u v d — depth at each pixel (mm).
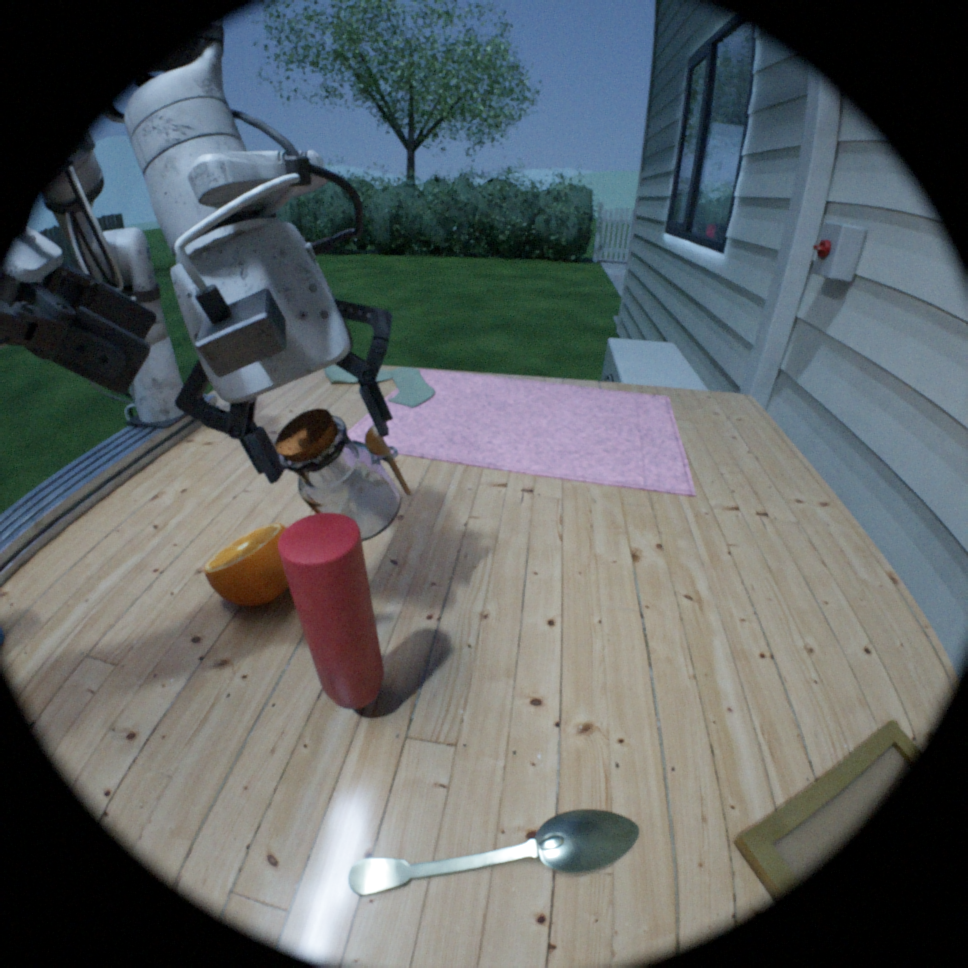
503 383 1081
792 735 374
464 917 266
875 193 800
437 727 388
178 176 240
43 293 184
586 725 391
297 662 438
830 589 529
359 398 997
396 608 502
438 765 359
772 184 1297
